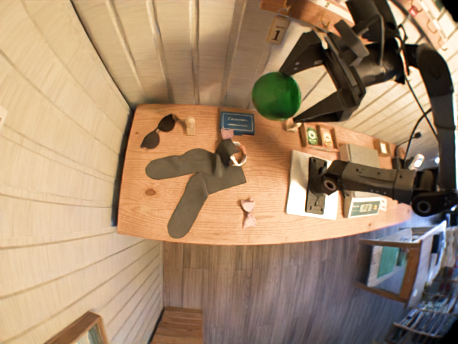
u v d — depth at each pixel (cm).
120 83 44.9
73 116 29.3
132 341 48.9
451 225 110.6
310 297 124.0
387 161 59.4
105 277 42.1
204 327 112.8
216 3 22.2
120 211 46.8
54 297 18.4
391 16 6.7
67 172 29.4
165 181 49.9
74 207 31.9
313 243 136.3
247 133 53.9
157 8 22.5
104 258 44.3
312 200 49.8
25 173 17.1
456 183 7.5
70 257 27.8
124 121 56.6
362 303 121.3
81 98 30.7
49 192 23.6
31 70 13.7
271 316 118.4
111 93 45.1
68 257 27.1
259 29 27.6
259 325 115.7
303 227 49.8
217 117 55.6
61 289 21.5
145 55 35.2
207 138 53.7
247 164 52.9
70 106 27.5
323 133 56.5
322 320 117.1
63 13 14.4
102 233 45.3
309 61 21.1
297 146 55.7
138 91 49.9
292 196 50.6
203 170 51.1
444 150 9.1
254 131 53.8
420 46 6.5
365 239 130.5
